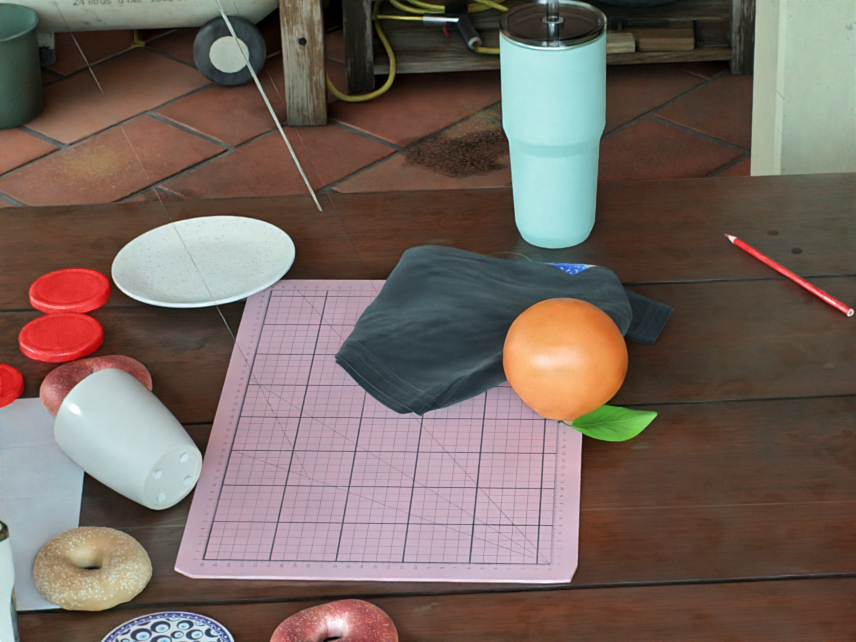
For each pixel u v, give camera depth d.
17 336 2.197
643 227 2.334
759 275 2.248
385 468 1.990
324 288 2.245
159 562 1.895
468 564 1.874
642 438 2.022
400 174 4.198
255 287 2.218
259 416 2.063
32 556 1.905
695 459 1.993
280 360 2.139
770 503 1.937
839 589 1.840
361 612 1.796
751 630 1.801
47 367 2.149
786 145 2.940
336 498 1.956
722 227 2.329
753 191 2.389
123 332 2.197
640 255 2.287
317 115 4.358
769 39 2.950
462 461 1.995
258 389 2.100
